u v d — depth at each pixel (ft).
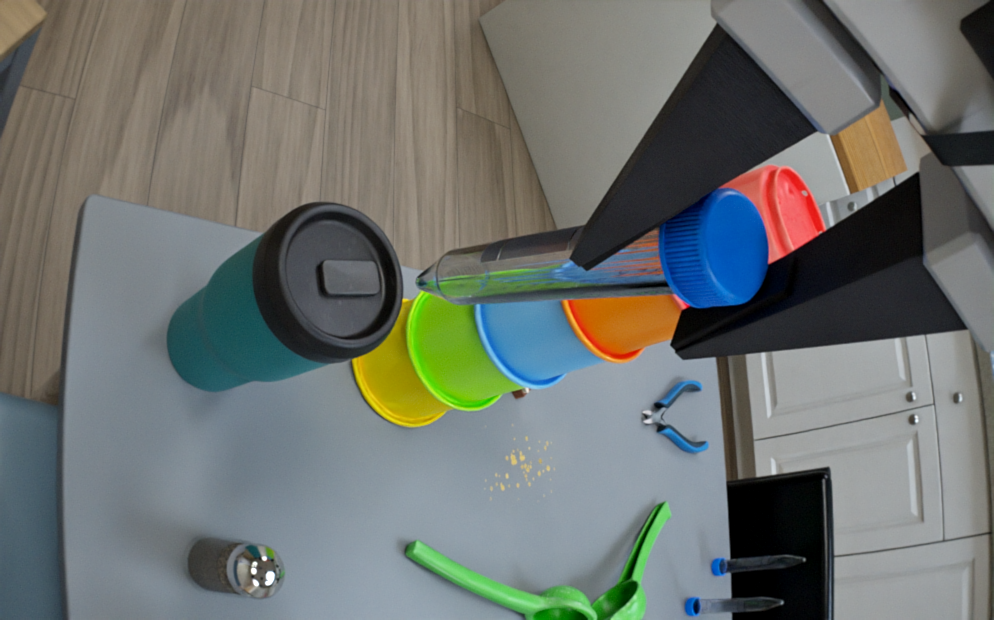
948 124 0.266
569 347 1.498
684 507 2.731
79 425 1.384
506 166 6.255
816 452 6.762
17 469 1.946
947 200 0.359
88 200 1.500
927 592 5.567
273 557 1.340
